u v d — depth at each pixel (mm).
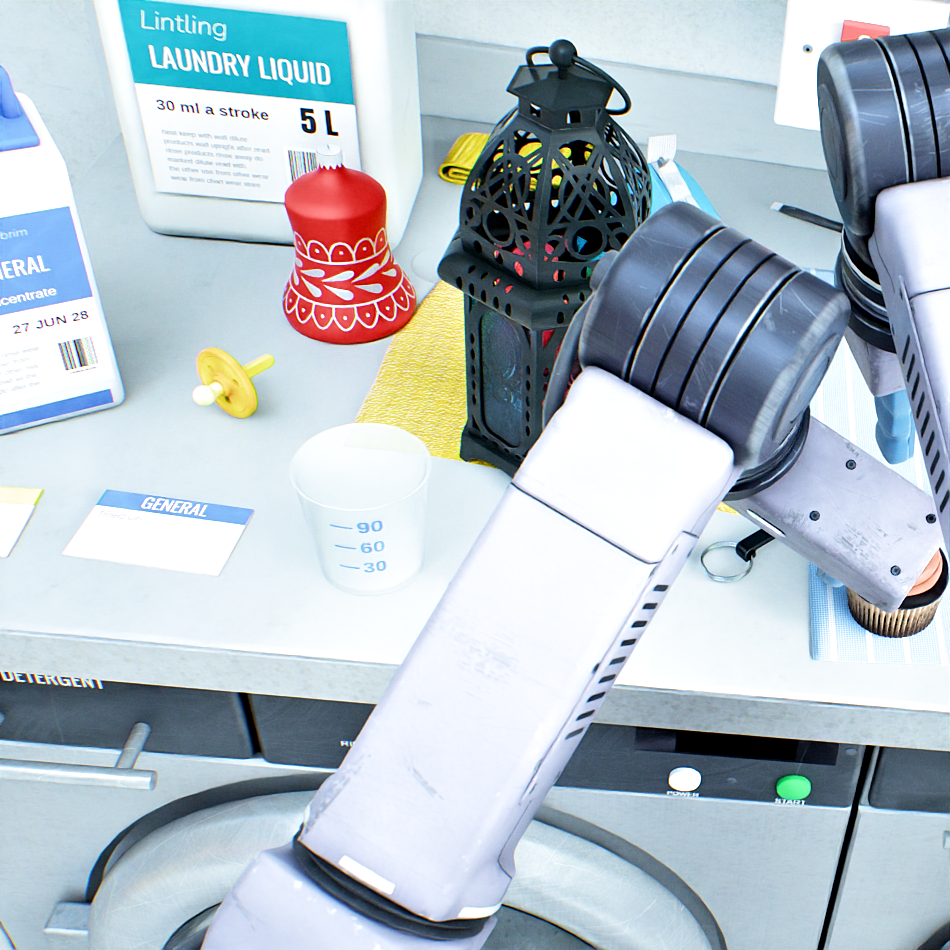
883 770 863
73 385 789
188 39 852
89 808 857
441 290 969
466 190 718
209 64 865
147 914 860
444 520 804
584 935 902
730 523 849
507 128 707
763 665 768
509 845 450
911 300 445
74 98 1136
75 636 693
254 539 764
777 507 537
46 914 938
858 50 460
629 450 423
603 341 427
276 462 812
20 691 772
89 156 1173
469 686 412
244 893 403
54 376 778
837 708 760
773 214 1137
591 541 417
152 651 701
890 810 902
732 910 973
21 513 741
